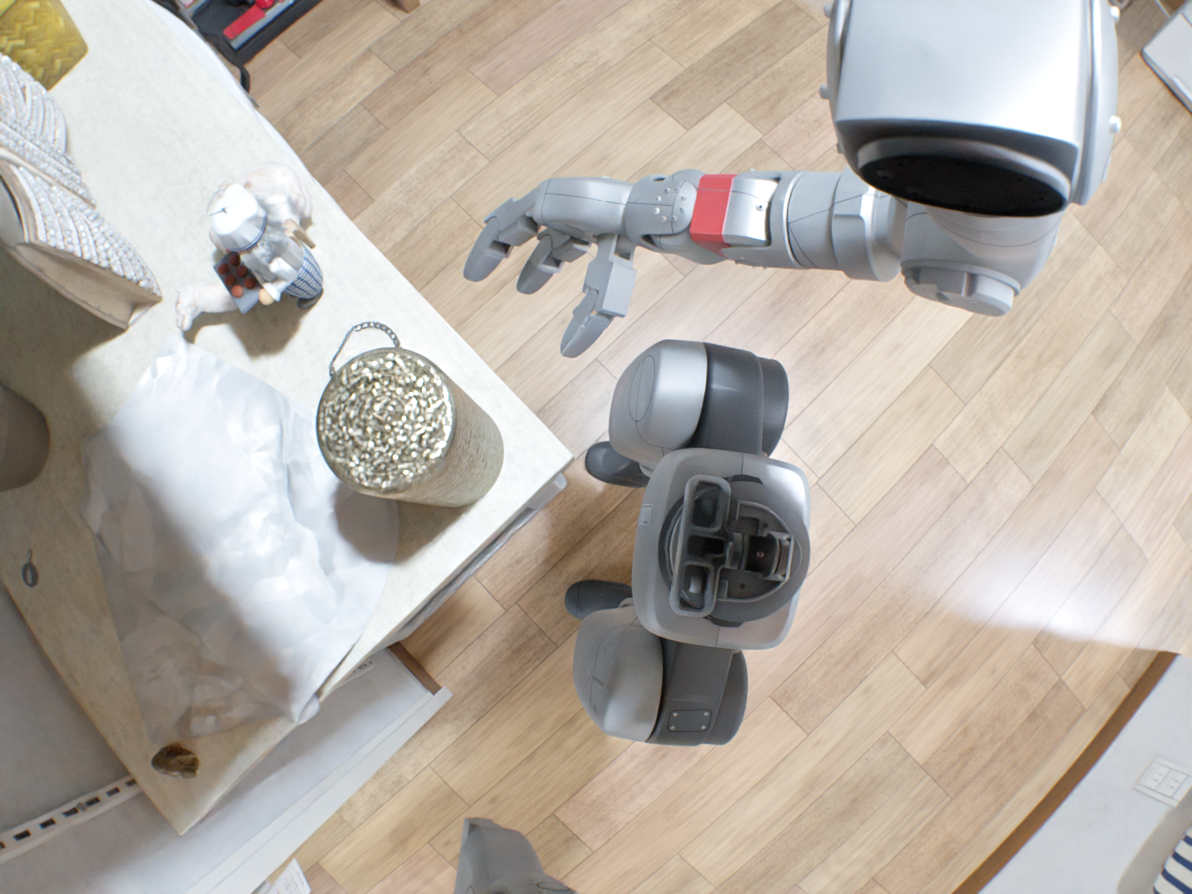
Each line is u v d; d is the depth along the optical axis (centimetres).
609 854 118.7
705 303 127.9
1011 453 125.0
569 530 124.3
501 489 46.7
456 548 46.3
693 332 127.4
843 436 125.5
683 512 42.6
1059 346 127.0
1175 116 132.7
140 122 49.8
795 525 43.7
